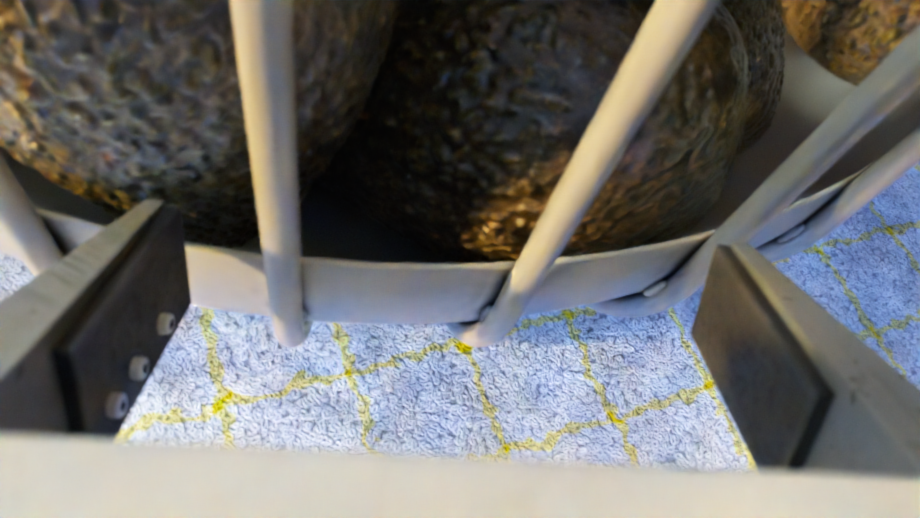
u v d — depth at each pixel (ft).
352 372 0.548
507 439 0.545
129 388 0.271
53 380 0.226
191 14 0.260
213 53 0.273
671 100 0.398
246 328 0.550
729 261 0.318
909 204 0.760
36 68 0.266
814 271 0.688
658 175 0.411
